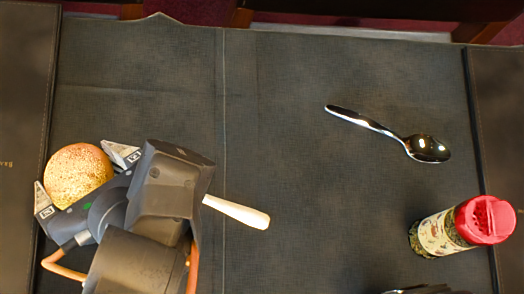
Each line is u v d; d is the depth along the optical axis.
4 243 0.692
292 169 0.747
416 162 0.756
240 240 0.718
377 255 0.721
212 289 0.701
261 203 0.732
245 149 0.751
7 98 0.743
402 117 0.773
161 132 0.753
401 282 0.713
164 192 0.451
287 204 0.734
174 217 0.458
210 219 0.724
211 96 0.769
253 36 0.796
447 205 0.742
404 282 0.713
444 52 0.802
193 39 0.791
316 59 0.791
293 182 0.742
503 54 0.791
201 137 0.753
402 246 0.725
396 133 0.766
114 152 0.653
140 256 0.414
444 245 0.661
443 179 0.752
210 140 0.752
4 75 0.751
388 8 0.982
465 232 0.613
